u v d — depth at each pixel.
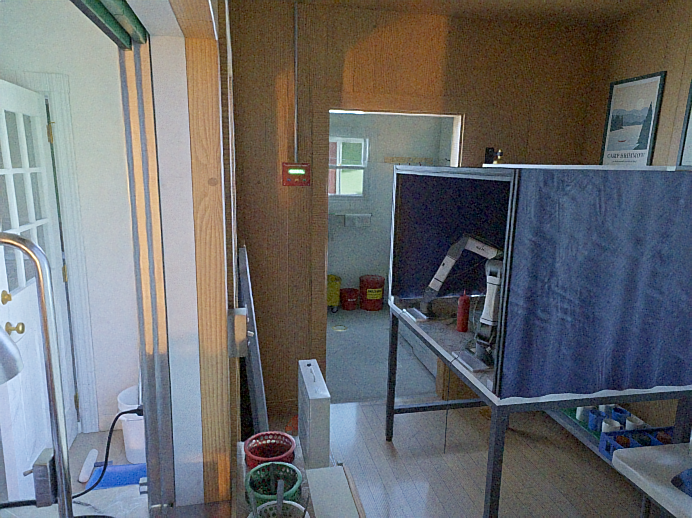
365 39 2.975
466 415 3.397
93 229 2.878
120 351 3.054
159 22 0.836
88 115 2.753
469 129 3.210
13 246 0.757
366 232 5.852
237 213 3.028
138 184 0.979
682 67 2.680
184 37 0.935
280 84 2.926
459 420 3.328
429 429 3.206
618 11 2.945
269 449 1.195
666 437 2.613
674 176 1.665
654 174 1.645
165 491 1.125
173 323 1.039
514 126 3.288
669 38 2.757
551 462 2.894
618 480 2.754
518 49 3.185
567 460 2.919
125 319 3.021
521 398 1.736
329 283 5.475
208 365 1.074
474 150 3.248
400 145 5.720
